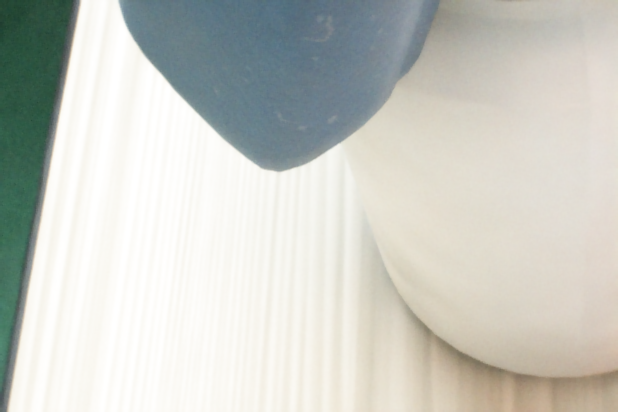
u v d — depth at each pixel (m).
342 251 0.147
